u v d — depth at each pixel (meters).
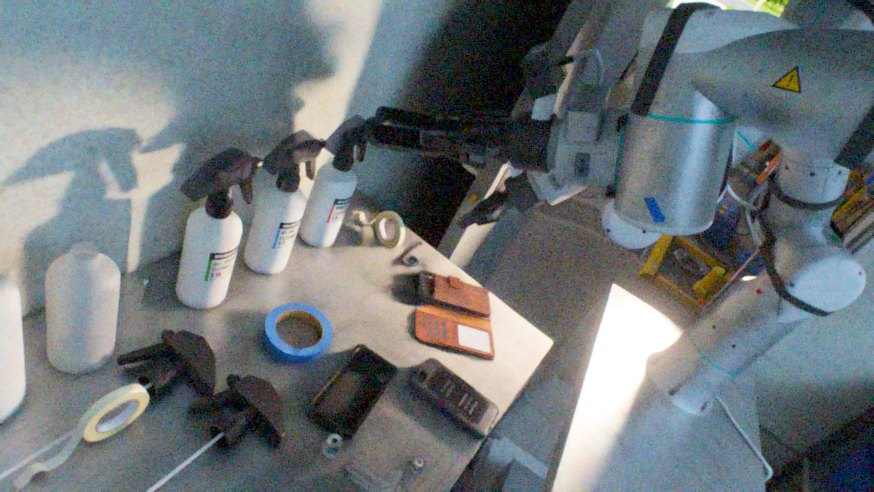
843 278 0.895
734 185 5.498
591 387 1.055
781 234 0.982
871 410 1.747
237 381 0.734
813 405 1.862
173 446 0.663
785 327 0.982
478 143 0.704
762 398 1.944
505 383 0.959
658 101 0.508
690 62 0.481
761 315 0.983
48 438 0.616
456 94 1.420
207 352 0.743
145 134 0.687
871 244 1.612
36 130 0.570
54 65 0.543
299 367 0.816
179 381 0.726
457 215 1.235
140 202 0.754
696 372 1.083
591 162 0.640
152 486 0.622
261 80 0.796
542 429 2.116
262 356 0.805
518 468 1.546
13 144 0.559
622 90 6.573
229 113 0.785
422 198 1.729
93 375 0.688
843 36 0.431
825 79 0.424
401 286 1.039
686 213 0.536
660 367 1.143
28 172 0.592
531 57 0.623
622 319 1.272
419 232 1.940
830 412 1.842
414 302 1.021
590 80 1.376
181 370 0.718
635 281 3.260
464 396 0.886
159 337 0.762
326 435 0.752
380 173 1.346
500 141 0.687
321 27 0.829
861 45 0.419
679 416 1.095
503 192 1.086
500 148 0.684
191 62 0.675
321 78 0.909
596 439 0.959
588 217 3.650
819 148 0.452
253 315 0.853
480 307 1.063
